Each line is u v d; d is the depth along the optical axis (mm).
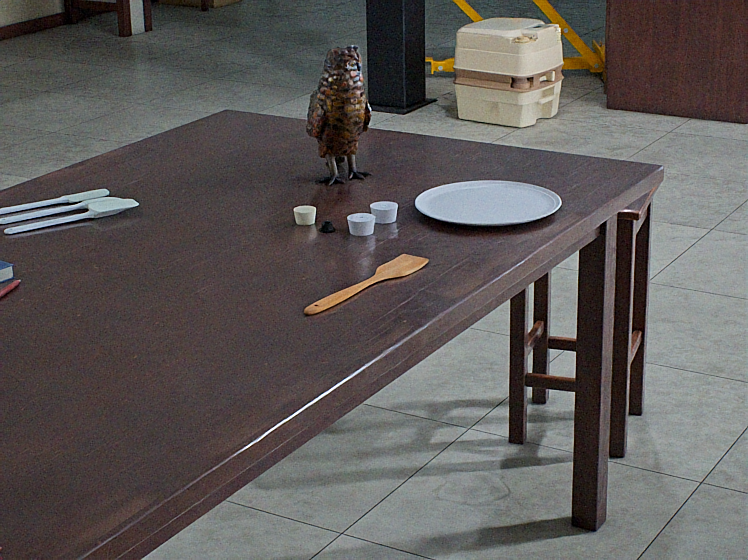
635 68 6780
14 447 1925
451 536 3289
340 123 2962
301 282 2478
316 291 2436
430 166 3116
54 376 2135
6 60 8217
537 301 3830
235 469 1902
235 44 8507
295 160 3181
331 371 2132
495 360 4196
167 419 1994
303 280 2486
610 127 6589
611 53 6817
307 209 2766
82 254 2634
